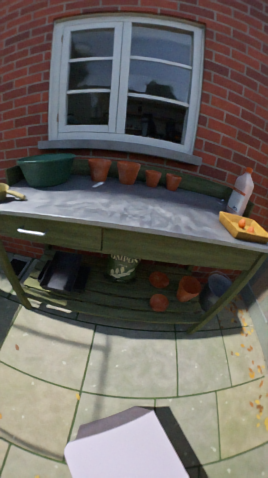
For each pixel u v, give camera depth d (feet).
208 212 1.944
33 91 2.099
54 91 2.189
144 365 2.436
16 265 4.545
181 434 1.086
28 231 1.715
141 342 2.890
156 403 1.716
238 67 1.067
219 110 1.754
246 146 1.955
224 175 2.462
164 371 2.277
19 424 1.191
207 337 2.789
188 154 2.321
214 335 2.794
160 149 2.395
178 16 0.775
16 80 1.920
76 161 2.856
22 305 3.457
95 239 1.749
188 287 3.188
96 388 2.036
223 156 2.253
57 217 1.559
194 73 1.527
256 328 2.569
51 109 2.437
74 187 2.308
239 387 1.524
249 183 1.574
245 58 0.886
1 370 2.001
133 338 2.979
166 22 0.955
